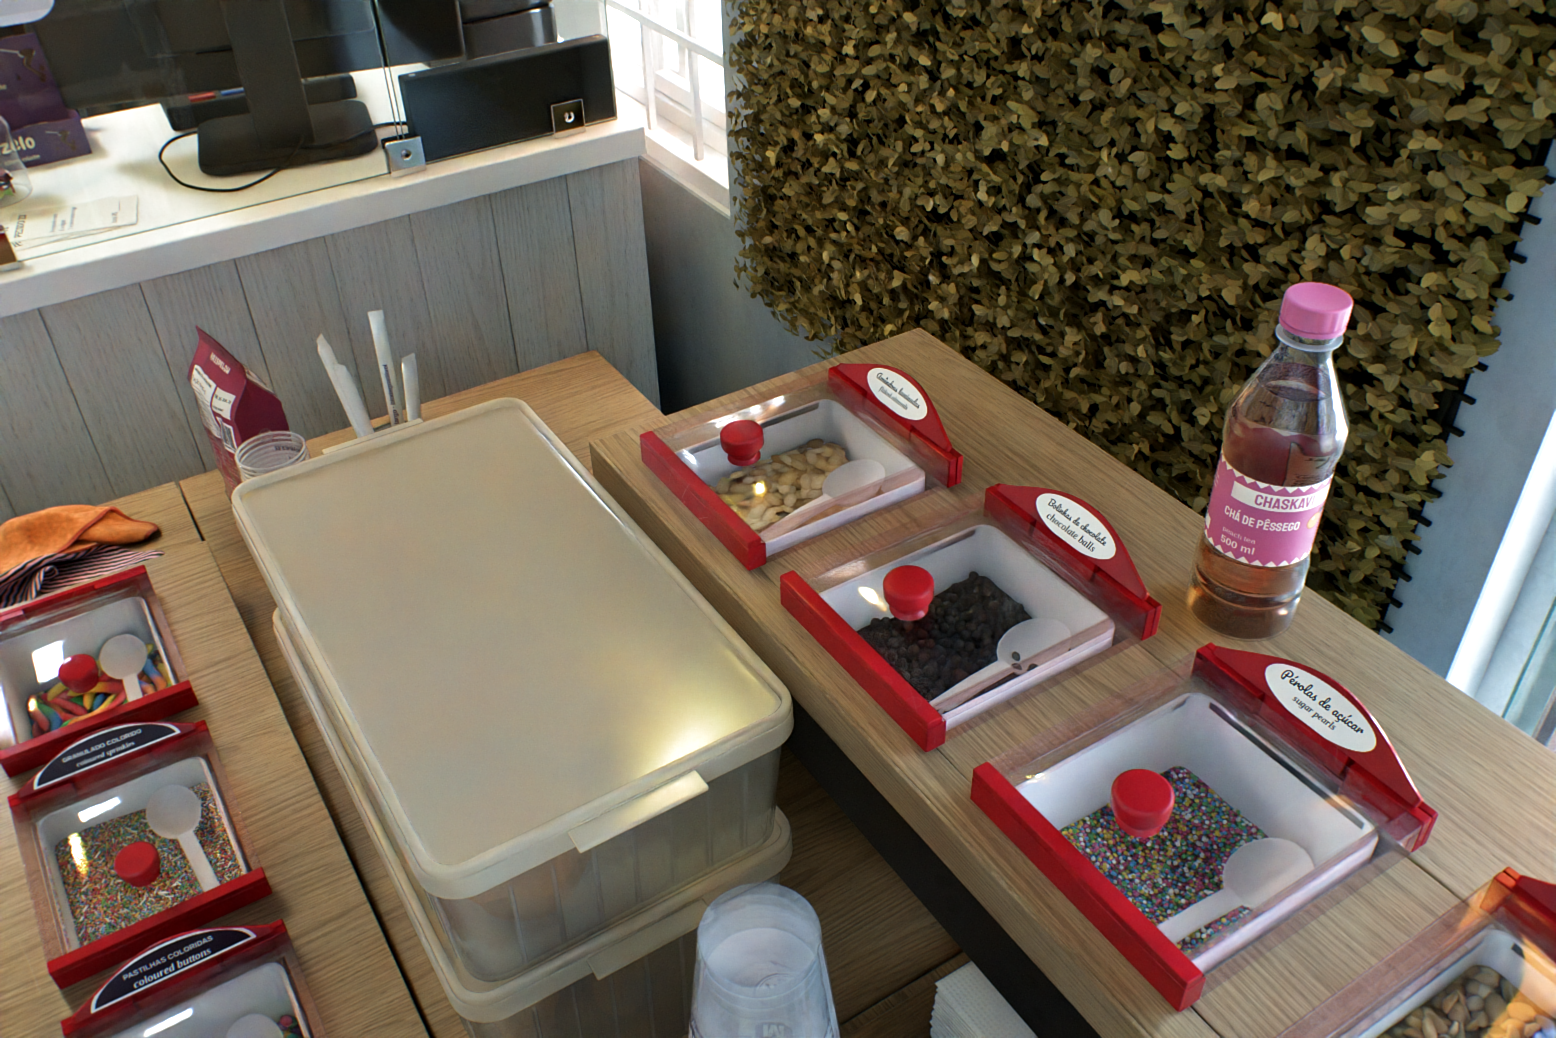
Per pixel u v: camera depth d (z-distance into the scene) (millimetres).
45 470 1569
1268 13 873
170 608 1201
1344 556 984
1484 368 870
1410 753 710
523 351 1845
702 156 1818
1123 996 598
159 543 1371
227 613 1198
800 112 1427
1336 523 999
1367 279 891
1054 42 1049
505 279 1771
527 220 1743
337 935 960
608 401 1572
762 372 1808
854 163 1361
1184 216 1000
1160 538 863
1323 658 770
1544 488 902
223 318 1591
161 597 1211
